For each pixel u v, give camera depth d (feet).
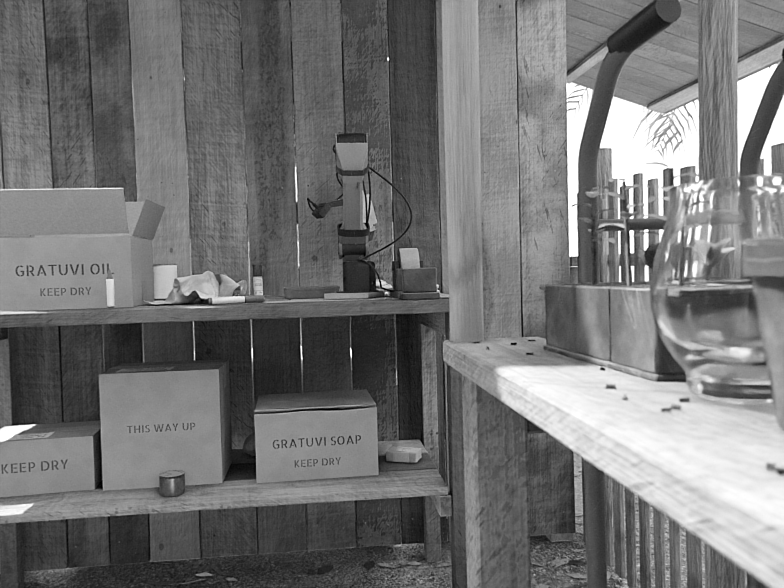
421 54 7.225
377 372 7.275
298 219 7.148
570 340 1.837
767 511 0.682
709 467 0.821
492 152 7.327
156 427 5.811
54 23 6.860
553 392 1.327
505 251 7.371
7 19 6.814
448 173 2.286
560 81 7.382
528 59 7.341
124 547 7.064
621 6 8.992
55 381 6.952
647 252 1.928
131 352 7.016
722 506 0.744
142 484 5.810
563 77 7.384
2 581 6.723
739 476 0.784
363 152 5.698
